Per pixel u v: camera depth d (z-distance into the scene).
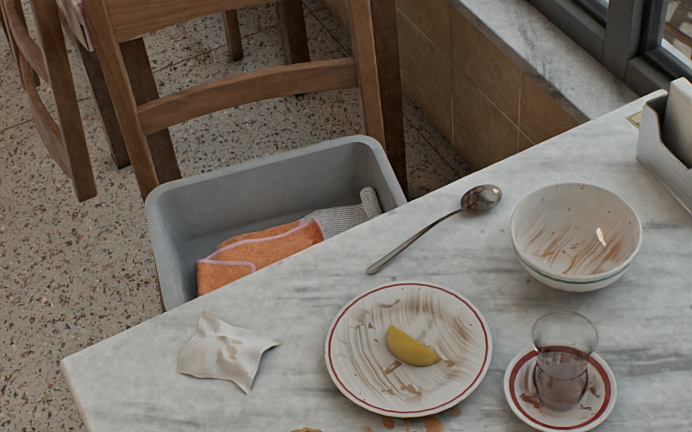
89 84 2.261
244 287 1.155
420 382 1.043
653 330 1.070
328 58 2.644
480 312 1.104
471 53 2.109
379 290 1.115
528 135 2.027
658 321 1.077
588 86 1.710
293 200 1.614
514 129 2.071
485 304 1.111
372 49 1.565
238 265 1.538
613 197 1.125
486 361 1.041
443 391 1.024
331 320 1.114
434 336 1.080
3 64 2.743
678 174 1.166
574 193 1.146
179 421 1.043
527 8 1.867
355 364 1.060
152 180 1.617
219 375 1.075
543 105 1.925
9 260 2.258
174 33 2.772
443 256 1.162
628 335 1.069
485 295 1.119
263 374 1.073
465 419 1.017
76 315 2.137
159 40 2.757
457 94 2.250
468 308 1.089
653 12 1.607
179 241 1.594
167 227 1.559
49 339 2.100
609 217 1.139
